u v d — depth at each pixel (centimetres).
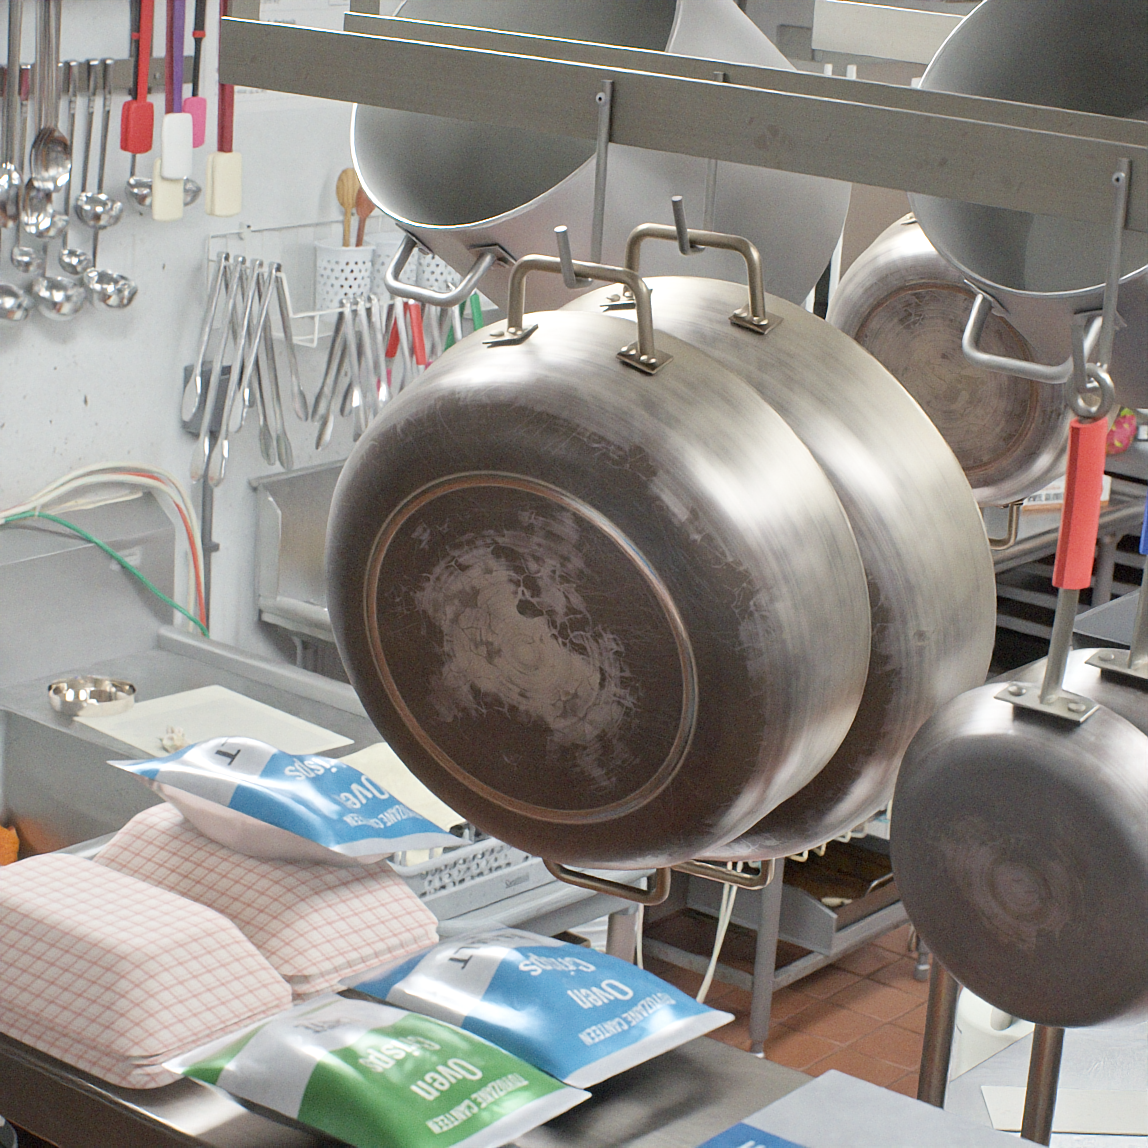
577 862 200.1
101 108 470.5
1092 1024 174.9
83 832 454.1
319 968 161.9
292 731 460.2
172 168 440.6
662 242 221.7
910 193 201.6
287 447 505.2
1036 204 169.2
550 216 216.5
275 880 163.8
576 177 213.8
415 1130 139.1
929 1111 146.0
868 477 193.4
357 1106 140.2
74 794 453.8
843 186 234.0
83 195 468.7
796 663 186.1
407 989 157.0
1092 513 168.7
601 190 188.9
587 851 198.0
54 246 469.1
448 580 193.6
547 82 191.0
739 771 189.0
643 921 621.4
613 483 183.7
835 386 196.2
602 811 195.1
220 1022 153.5
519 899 429.9
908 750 180.2
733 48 221.8
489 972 156.2
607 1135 148.4
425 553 193.7
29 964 154.5
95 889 159.2
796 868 602.8
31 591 472.6
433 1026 149.4
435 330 514.0
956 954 179.3
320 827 160.8
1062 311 195.1
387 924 166.7
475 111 195.4
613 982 156.6
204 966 154.0
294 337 498.0
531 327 193.0
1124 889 168.7
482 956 157.3
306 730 461.1
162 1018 150.7
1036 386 257.8
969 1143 142.7
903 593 194.3
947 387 262.6
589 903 436.4
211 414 494.0
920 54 264.3
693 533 182.9
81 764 451.3
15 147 457.5
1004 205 170.6
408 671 198.9
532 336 192.3
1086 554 169.3
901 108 189.6
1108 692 182.2
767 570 184.0
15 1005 154.0
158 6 475.4
